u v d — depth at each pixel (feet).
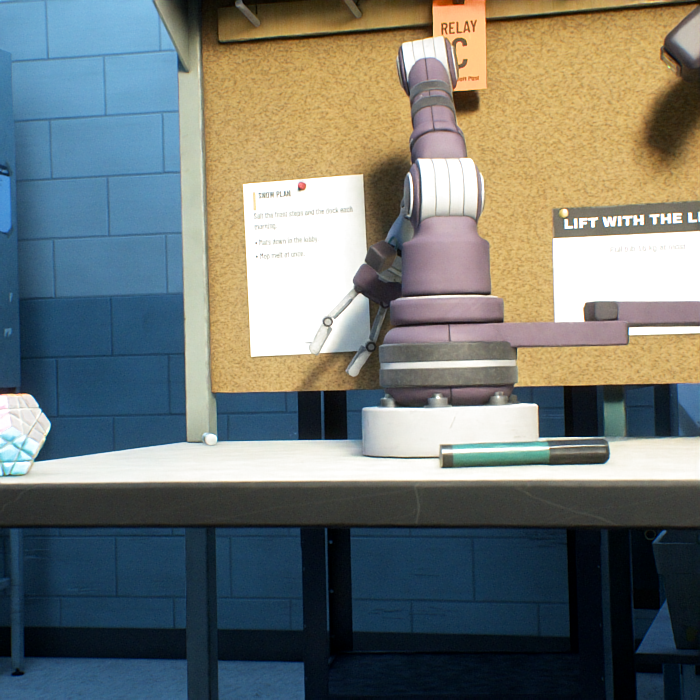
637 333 5.904
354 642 16.630
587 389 11.644
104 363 17.421
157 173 17.275
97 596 17.416
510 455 4.334
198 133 6.341
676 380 5.870
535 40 6.020
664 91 5.892
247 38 6.285
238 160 6.330
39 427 4.517
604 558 13.476
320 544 11.810
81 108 17.515
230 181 6.338
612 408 6.030
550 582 16.106
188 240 6.349
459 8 5.958
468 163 5.028
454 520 3.851
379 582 16.578
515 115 6.037
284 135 6.280
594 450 4.351
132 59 17.360
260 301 6.297
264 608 16.909
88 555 17.449
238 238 6.328
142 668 16.711
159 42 17.278
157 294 17.264
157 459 5.163
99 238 17.448
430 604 16.432
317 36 6.247
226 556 17.027
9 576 17.694
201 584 6.276
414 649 16.460
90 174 17.482
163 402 17.235
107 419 17.406
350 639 13.646
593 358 5.951
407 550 16.501
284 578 16.853
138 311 17.321
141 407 17.302
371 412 4.955
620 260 5.924
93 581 17.430
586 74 5.968
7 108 16.609
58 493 4.128
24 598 17.644
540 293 6.005
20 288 17.693
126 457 5.343
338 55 6.224
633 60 5.923
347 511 3.923
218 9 6.316
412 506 3.879
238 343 6.324
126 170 17.370
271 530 16.896
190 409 6.340
